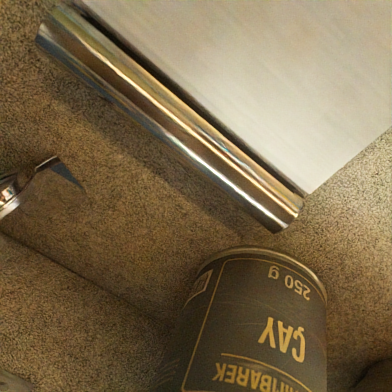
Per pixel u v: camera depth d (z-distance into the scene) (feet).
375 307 0.877
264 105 0.627
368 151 0.666
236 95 0.626
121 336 0.990
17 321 0.879
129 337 1.000
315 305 0.785
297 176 0.685
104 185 0.838
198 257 0.907
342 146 0.643
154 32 0.597
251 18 0.565
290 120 0.633
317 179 0.682
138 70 0.605
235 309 0.700
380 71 0.575
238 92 0.623
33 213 0.933
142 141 0.751
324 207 0.750
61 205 0.898
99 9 0.594
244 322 0.674
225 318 0.686
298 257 0.840
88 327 0.957
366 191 0.711
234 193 0.663
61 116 0.759
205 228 0.848
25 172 0.767
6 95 0.758
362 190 0.712
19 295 0.916
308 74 0.592
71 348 0.906
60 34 0.572
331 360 1.022
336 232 0.779
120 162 0.792
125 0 0.581
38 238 0.986
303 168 0.675
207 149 0.632
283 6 0.551
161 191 0.814
